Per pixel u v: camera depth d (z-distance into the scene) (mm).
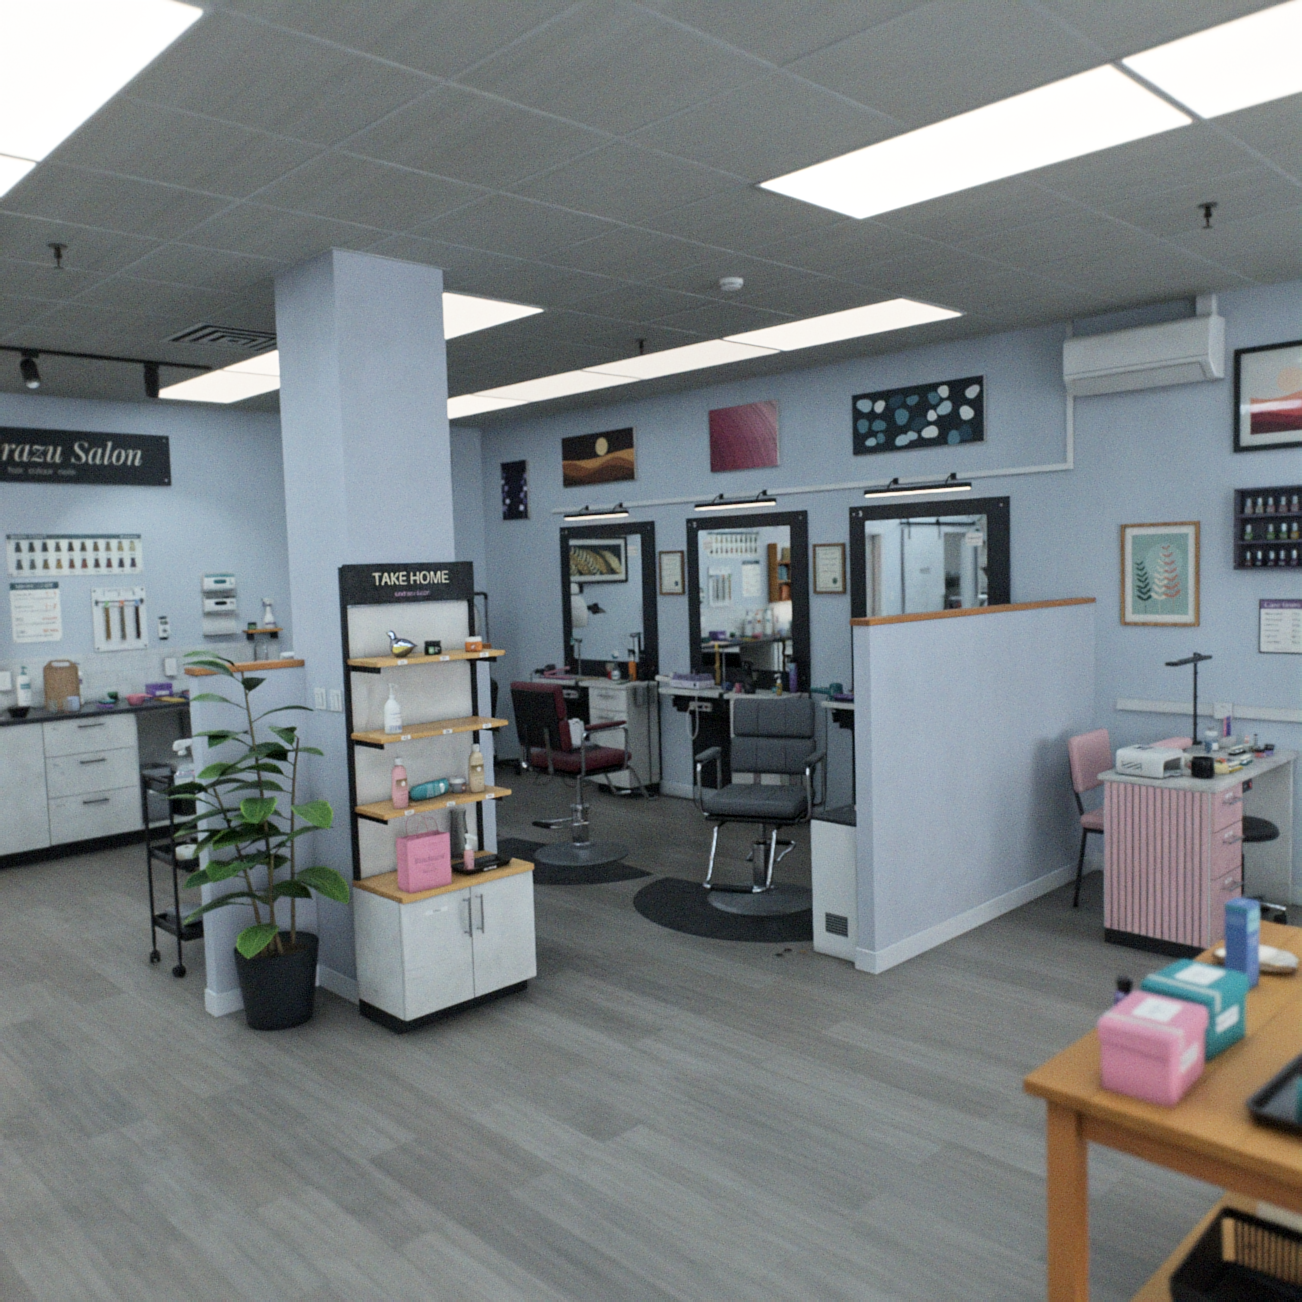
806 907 5639
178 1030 4373
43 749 7014
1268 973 2589
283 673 4661
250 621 8562
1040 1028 4148
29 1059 4149
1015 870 5575
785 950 5060
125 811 7368
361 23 2554
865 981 4661
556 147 3348
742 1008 4419
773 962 4913
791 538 7529
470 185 3651
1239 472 5534
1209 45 2778
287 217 3925
